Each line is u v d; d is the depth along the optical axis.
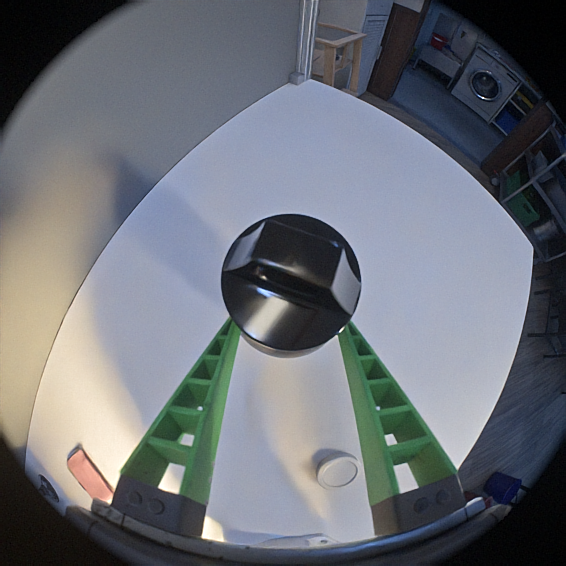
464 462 0.833
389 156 0.365
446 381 0.279
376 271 0.314
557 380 0.906
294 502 0.235
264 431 0.264
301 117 0.382
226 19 0.172
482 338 0.293
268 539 0.212
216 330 0.293
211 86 0.278
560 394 0.865
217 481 0.242
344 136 0.372
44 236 0.188
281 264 0.059
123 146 0.232
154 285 0.304
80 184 0.206
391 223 0.332
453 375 0.280
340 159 0.358
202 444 0.055
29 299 0.196
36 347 0.232
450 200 0.350
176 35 0.150
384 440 0.052
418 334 0.295
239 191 0.339
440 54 1.262
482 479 0.772
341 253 0.060
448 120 1.457
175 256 0.314
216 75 0.265
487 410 0.262
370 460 0.056
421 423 0.055
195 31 0.163
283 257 0.060
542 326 1.030
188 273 0.309
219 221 0.327
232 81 0.301
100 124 0.175
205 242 0.319
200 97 0.280
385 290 0.309
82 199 0.223
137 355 0.281
